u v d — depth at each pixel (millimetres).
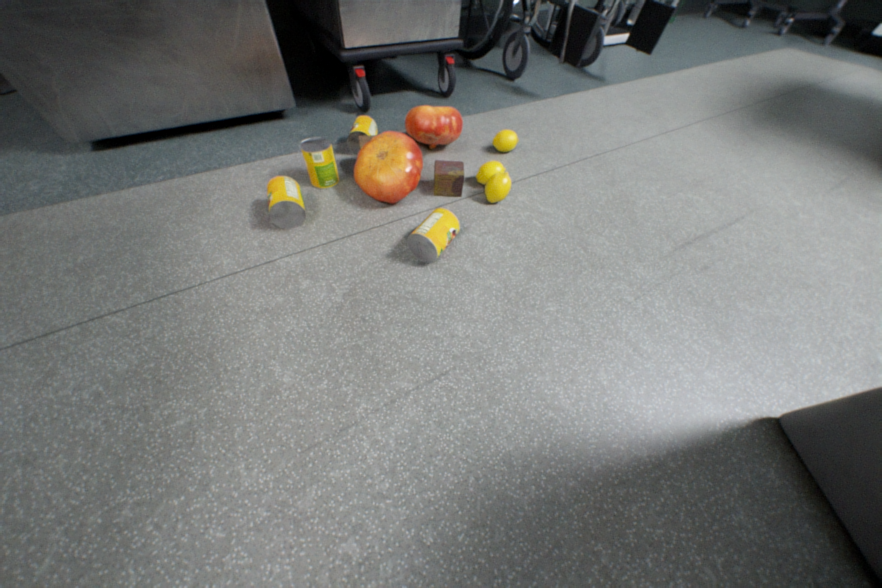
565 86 1352
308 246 659
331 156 750
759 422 465
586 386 489
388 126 1033
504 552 358
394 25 957
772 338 562
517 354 519
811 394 497
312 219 716
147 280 583
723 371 516
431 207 764
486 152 950
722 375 511
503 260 658
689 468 422
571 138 1036
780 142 1088
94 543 347
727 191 870
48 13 644
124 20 700
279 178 684
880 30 1855
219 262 620
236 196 758
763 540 375
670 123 1150
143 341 505
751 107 1290
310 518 370
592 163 936
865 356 547
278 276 604
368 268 627
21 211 689
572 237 716
